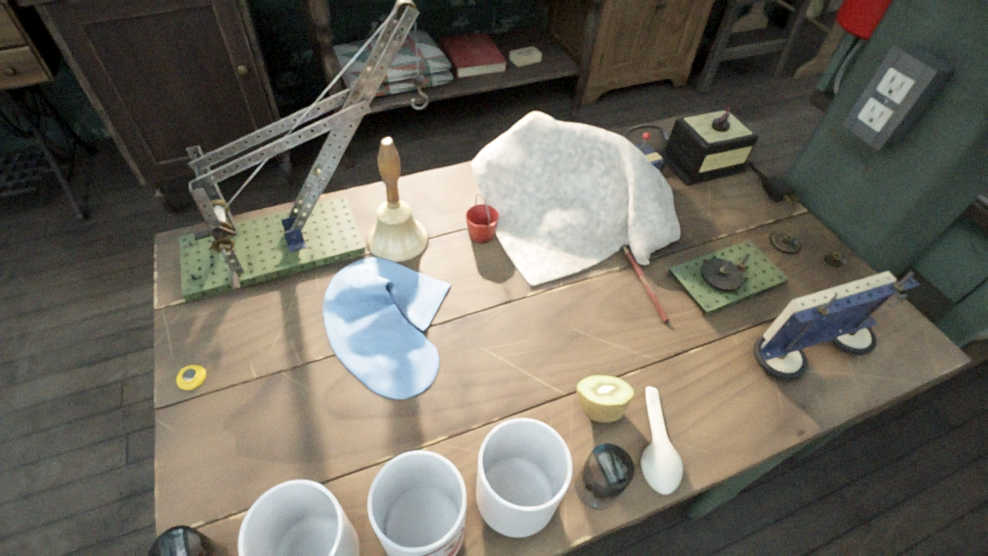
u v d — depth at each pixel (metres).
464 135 2.120
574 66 2.072
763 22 2.809
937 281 0.858
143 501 1.187
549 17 2.347
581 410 0.546
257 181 1.909
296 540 0.450
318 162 0.625
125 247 1.686
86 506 1.175
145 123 1.489
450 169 0.793
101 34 1.285
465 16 2.235
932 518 1.203
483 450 0.417
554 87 2.374
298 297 0.631
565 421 0.538
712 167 0.774
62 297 1.551
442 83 1.937
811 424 0.542
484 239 0.688
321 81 2.109
